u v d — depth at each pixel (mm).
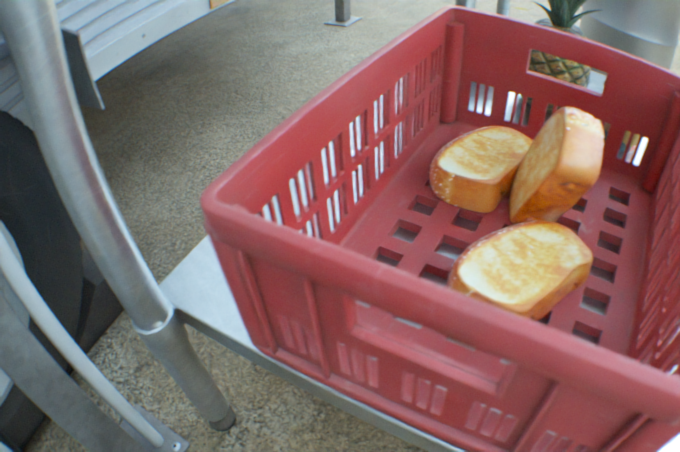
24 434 503
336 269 238
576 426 255
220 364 653
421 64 472
